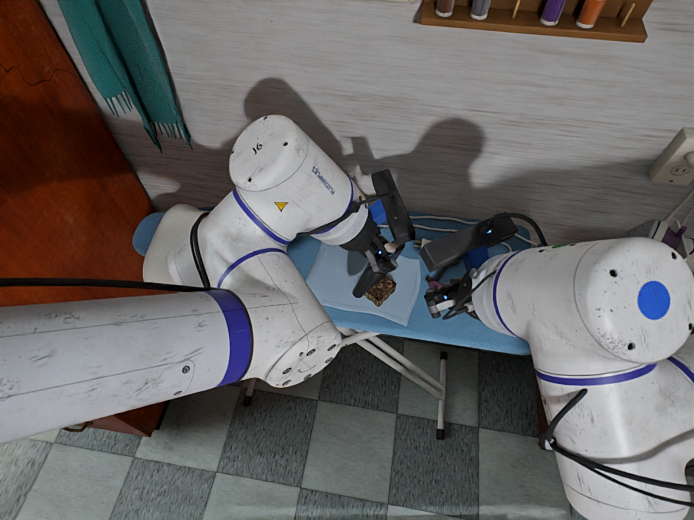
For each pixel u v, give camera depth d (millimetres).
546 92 843
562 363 391
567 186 1027
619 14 702
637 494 375
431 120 937
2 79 793
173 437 1614
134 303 383
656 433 375
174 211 1036
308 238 1045
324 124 993
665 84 796
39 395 308
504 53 795
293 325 477
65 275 1012
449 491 1521
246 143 523
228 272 525
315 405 1675
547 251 419
